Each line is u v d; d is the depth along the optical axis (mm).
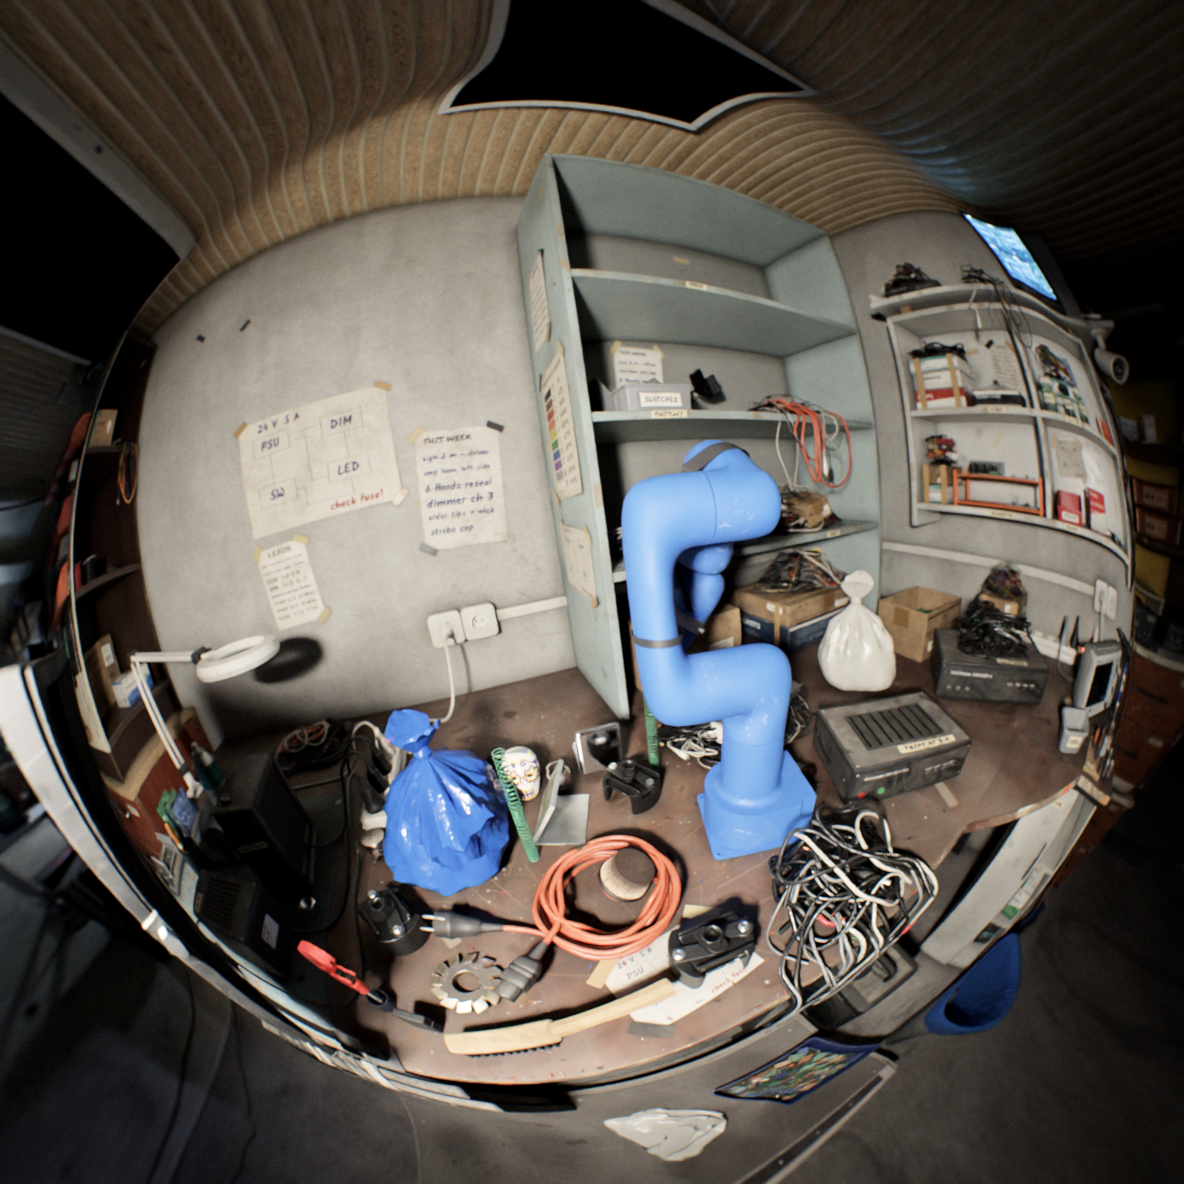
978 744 453
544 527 1004
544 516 999
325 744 785
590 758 621
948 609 767
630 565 389
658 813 535
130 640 586
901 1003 285
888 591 1235
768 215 710
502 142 484
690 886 398
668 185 620
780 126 312
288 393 708
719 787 471
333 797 597
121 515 512
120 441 401
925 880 270
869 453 955
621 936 312
